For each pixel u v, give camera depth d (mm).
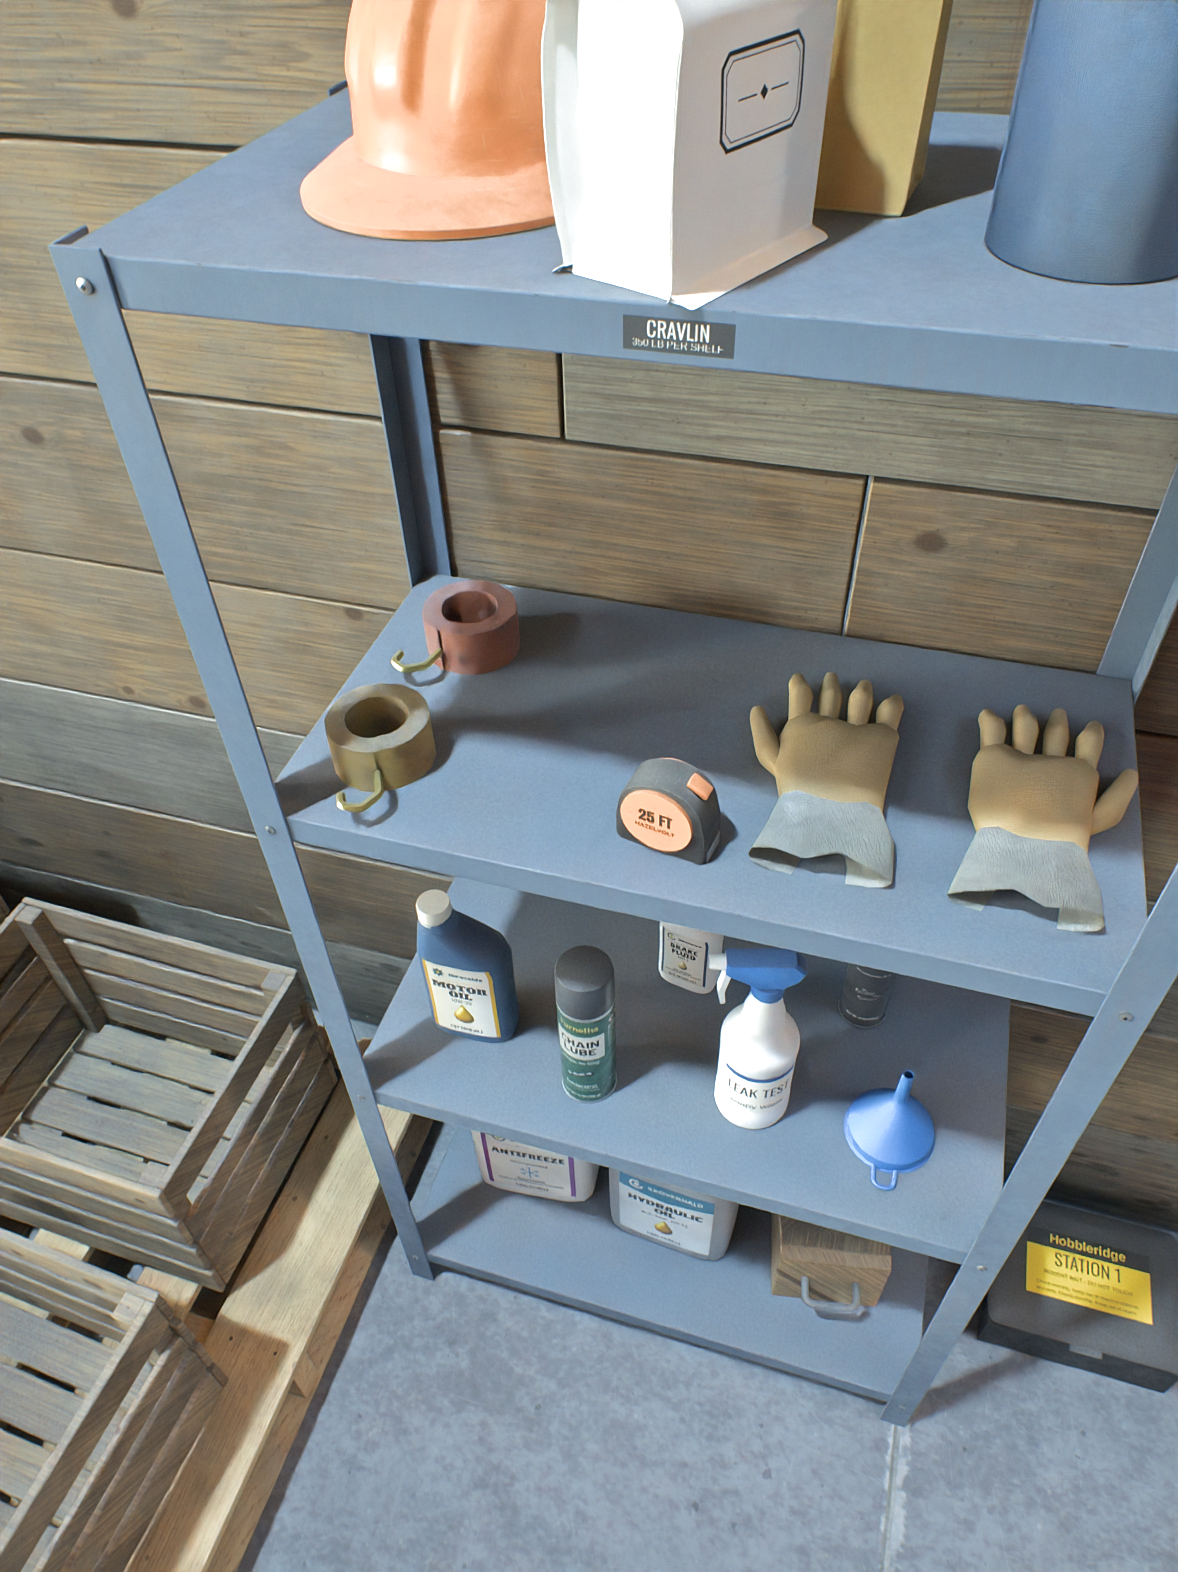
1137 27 487
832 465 1022
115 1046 1861
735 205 560
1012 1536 1456
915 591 1086
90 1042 1869
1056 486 974
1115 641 1050
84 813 1835
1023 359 528
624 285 576
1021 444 957
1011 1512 1475
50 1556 1178
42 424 1272
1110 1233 1636
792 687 1036
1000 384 540
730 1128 1261
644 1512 1487
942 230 624
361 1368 1627
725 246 571
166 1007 1793
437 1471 1529
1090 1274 1594
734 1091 1216
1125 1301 1566
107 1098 1792
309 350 1103
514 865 925
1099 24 495
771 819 937
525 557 1199
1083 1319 1551
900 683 1078
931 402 955
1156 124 508
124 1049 1857
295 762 1023
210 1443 1450
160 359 1164
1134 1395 1571
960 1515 1474
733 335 561
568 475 1112
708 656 1118
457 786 994
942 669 1092
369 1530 1482
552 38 526
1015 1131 1674
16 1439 1440
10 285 1155
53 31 958
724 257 575
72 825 1874
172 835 1802
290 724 1518
